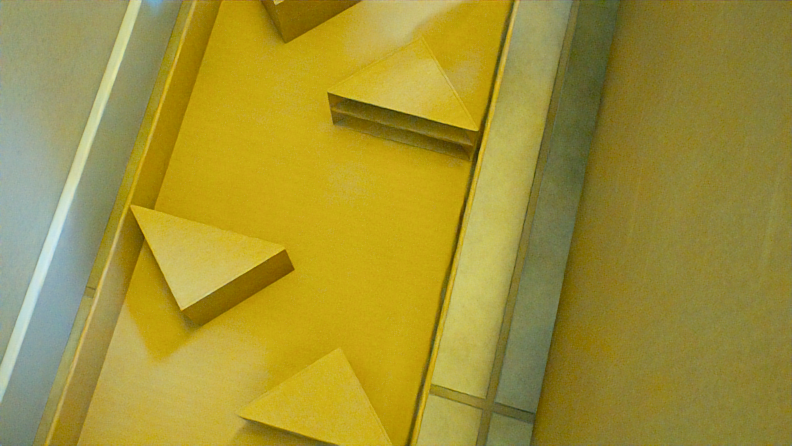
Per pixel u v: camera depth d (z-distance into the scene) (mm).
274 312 751
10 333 667
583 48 815
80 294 752
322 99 799
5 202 616
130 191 719
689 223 374
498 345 749
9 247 636
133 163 788
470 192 719
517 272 765
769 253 269
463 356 745
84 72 688
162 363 740
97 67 708
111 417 729
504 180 783
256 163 784
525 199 779
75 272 732
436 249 764
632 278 466
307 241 766
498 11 820
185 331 747
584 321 593
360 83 731
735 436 261
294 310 751
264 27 817
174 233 699
